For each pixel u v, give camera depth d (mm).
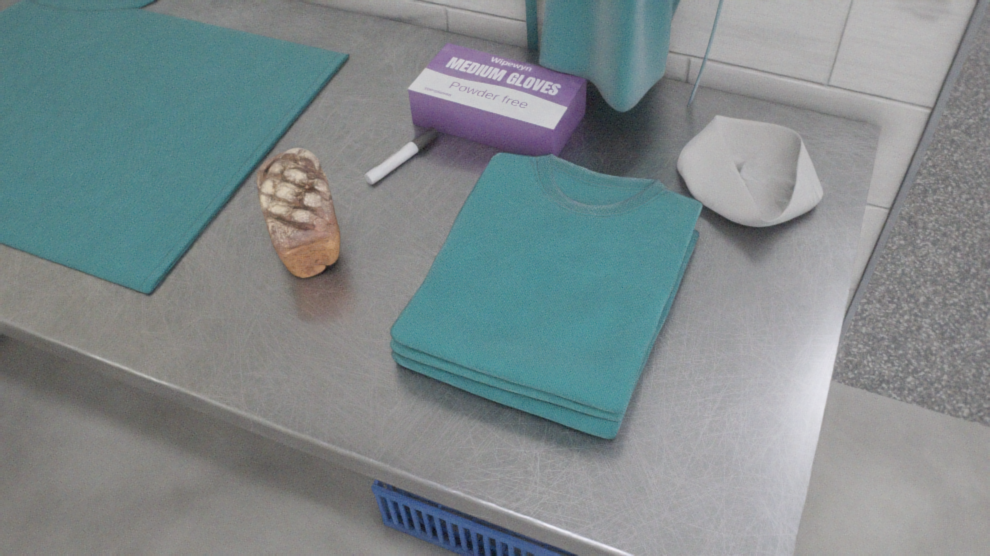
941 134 2374
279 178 1085
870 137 1230
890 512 1687
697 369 994
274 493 1769
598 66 1189
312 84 1349
